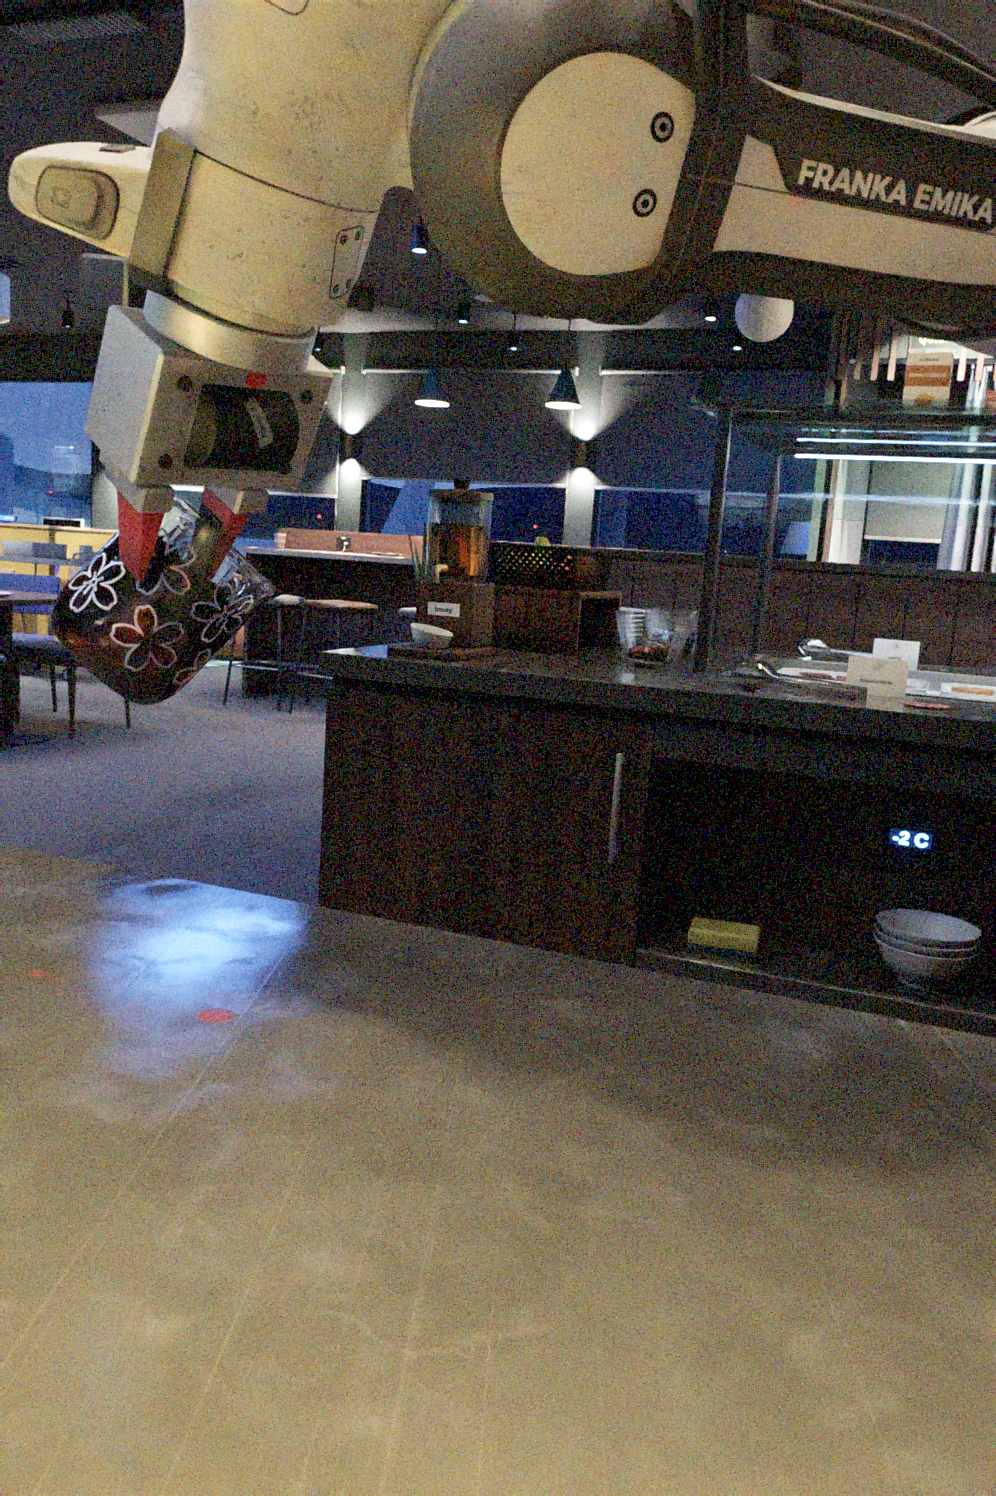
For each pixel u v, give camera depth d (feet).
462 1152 1.118
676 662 7.148
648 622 13.003
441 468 33.226
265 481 1.680
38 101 17.080
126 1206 0.992
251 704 25.451
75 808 14.918
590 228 1.158
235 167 1.336
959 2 12.393
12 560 27.156
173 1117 1.149
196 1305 0.870
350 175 1.387
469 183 1.144
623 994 1.558
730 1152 1.153
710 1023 1.478
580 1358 0.840
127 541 1.691
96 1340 0.825
